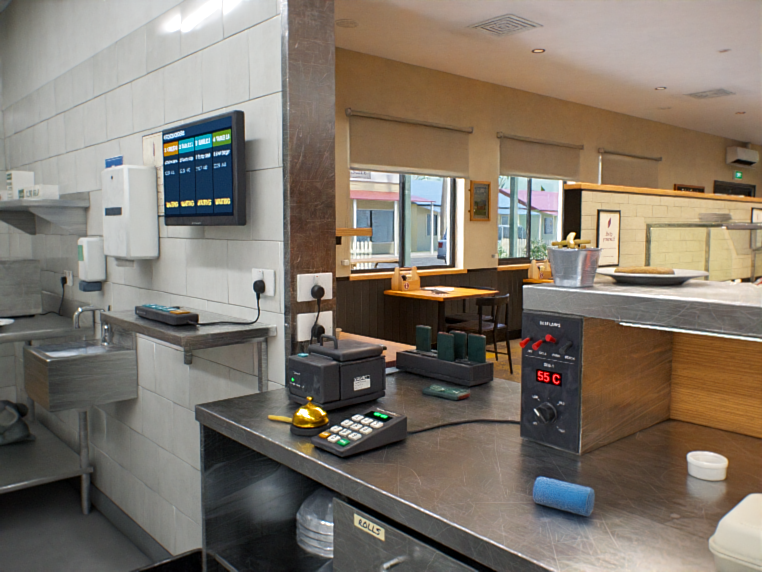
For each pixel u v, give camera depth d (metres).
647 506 1.018
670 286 1.289
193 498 2.320
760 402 1.345
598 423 1.279
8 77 4.030
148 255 2.384
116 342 2.772
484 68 6.702
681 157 10.625
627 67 6.651
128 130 2.595
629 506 1.018
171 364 2.402
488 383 1.823
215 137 1.866
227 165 1.822
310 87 1.773
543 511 0.999
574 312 1.230
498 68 6.701
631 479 1.128
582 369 1.229
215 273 2.101
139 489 2.717
